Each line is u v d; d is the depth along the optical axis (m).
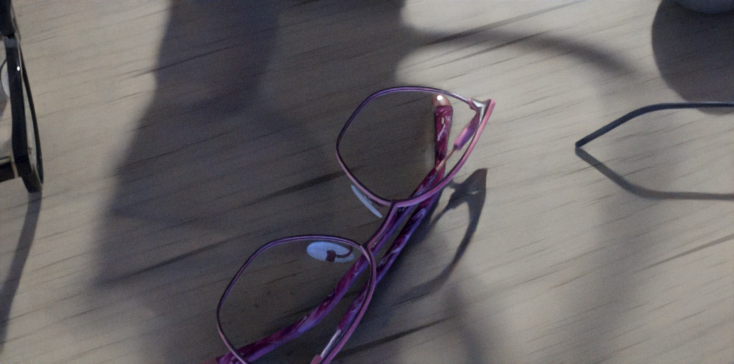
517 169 0.514
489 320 0.474
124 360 0.463
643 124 0.527
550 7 0.565
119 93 0.536
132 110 0.530
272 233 0.496
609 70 0.544
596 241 0.494
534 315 0.475
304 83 0.539
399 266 0.487
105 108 0.531
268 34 0.555
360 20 0.560
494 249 0.492
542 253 0.491
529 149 0.519
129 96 0.535
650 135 0.524
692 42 0.554
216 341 0.468
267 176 0.511
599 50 0.550
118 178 0.510
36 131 0.520
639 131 0.525
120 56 0.547
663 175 0.512
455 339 0.469
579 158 0.517
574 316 0.475
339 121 0.527
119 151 0.518
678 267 0.487
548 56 0.548
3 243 0.492
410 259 0.489
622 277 0.485
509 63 0.546
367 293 0.459
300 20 0.559
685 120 0.529
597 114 0.530
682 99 0.535
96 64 0.545
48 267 0.486
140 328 0.471
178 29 0.556
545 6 0.565
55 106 0.531
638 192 0.507
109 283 0.482
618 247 0.492
